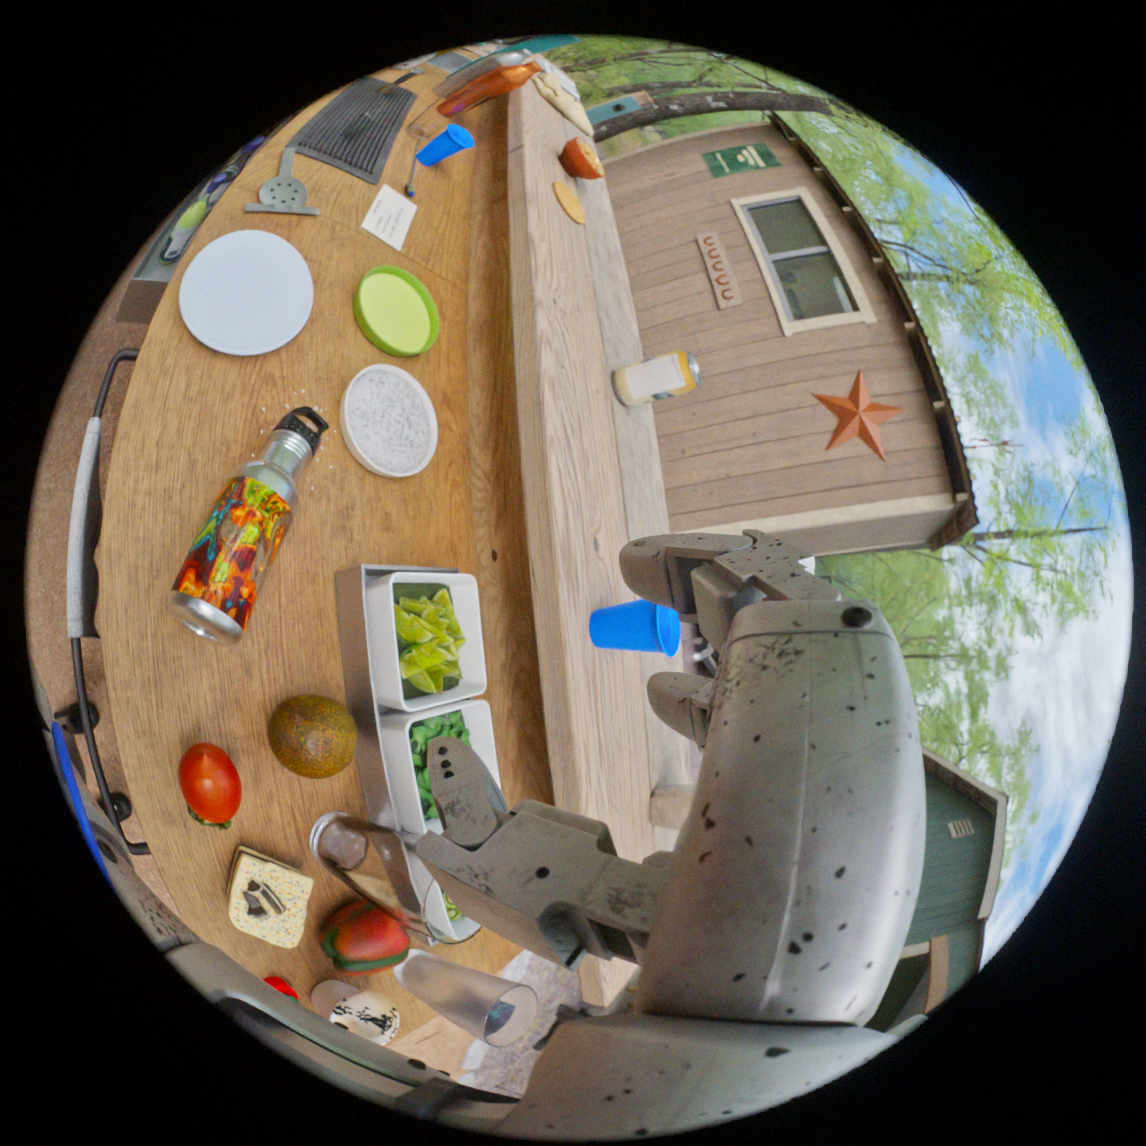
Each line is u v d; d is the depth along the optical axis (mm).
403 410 472
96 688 609
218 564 253
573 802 463
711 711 76
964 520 2475
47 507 455
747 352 2865
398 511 494
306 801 347
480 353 606
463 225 616
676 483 3161
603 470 587
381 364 453
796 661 68
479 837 86
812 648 69
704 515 3064
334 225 392
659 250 3155
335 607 412
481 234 619
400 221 490
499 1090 1288
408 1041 1066
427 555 527
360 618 391
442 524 553
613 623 489
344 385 431
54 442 437
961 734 9682
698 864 52
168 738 243
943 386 2076
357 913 324
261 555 287
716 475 3017
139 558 239
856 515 2540
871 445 2470
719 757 62
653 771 624
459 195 606
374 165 417
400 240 493
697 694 164
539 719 554
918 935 2233
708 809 57
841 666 63
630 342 756
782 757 55
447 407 575
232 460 320
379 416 448
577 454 531
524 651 564
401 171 478
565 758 467
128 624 226
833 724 55
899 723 51
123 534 225
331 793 372
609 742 521
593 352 610
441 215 567
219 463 308
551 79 636
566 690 467
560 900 68
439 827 403
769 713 62
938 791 4694
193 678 275
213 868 242
